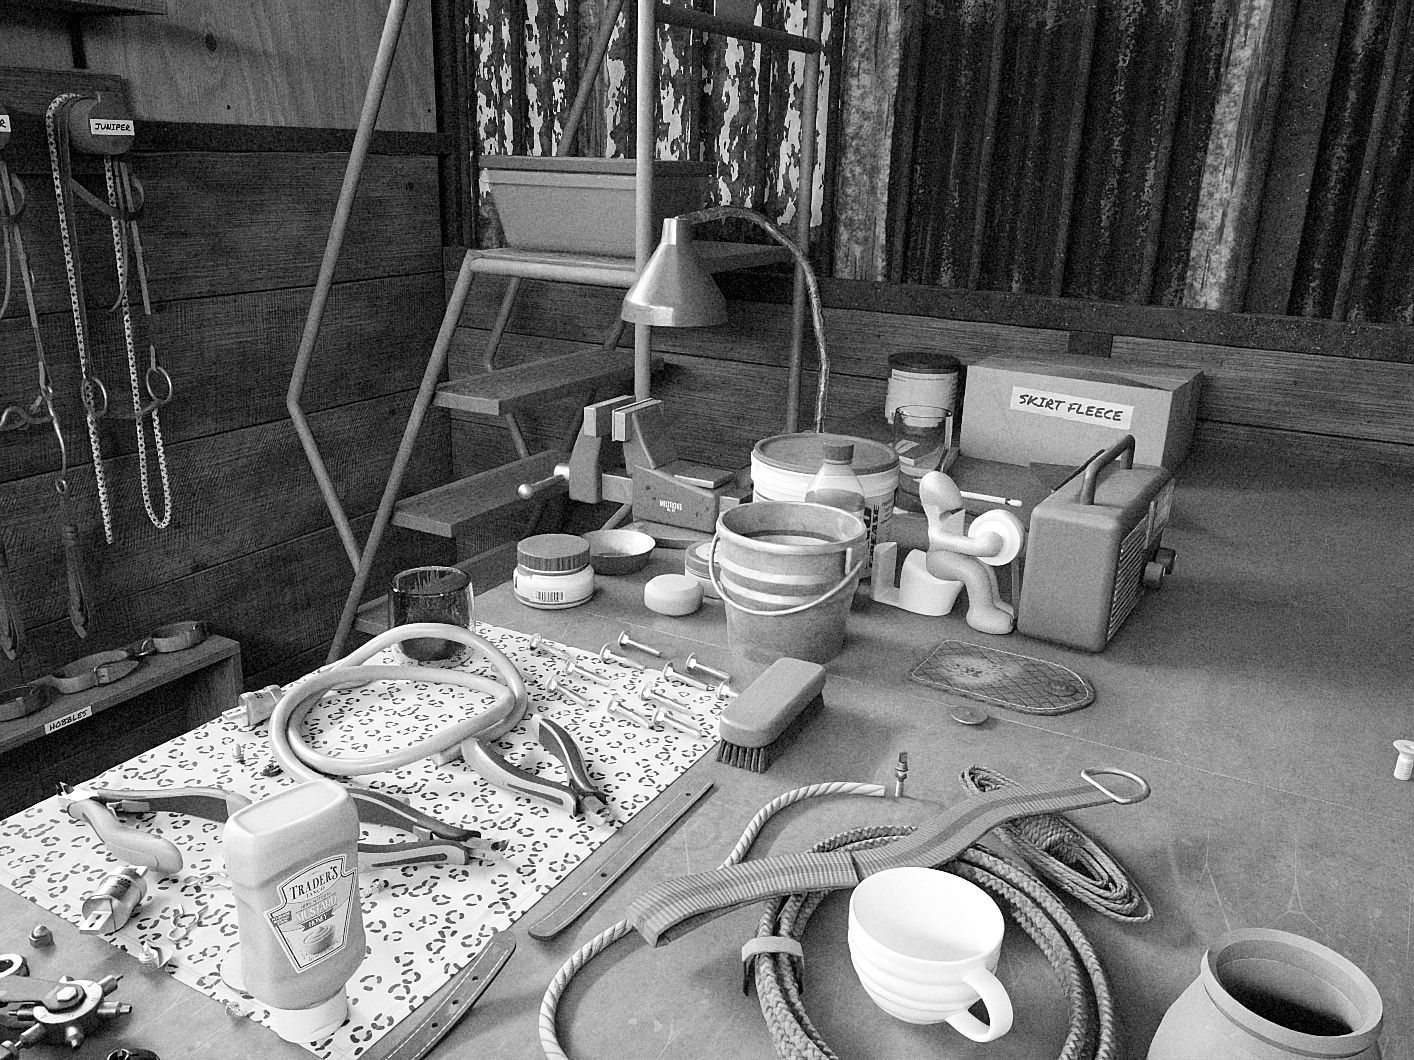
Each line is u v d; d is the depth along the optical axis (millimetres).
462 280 1942
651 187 1729
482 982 691
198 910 761
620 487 1566
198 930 746
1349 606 1365
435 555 3065
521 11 2673
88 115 1887
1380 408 1968
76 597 2101
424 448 2952
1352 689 1147
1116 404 1835
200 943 734
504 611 1273
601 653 1142
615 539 1462
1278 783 967
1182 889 821
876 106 2335
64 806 870
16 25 1890
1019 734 1036
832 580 1120
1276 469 1977
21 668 2101
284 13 2340
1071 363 2002
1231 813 920
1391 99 1858
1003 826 857
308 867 622
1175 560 1362
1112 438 1853
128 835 803
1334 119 1954
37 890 780
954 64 2233
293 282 2484
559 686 1073
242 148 2306
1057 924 779
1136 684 1143
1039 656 1201
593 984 710
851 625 1265
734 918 775
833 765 973
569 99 2599
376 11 2550
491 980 692
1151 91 2080
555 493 2431
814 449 1448
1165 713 1084
